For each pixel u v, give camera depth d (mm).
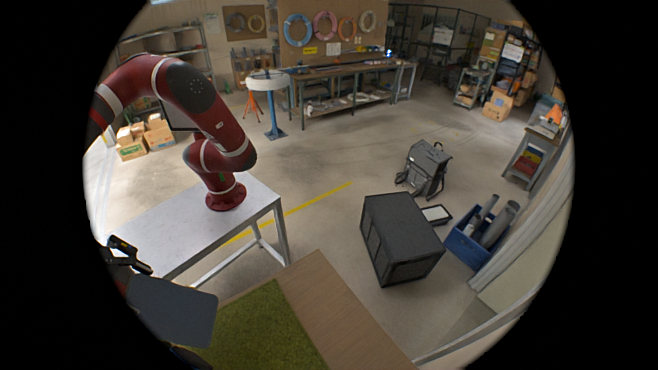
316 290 720
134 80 419
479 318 1340
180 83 419
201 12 4005
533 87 5524
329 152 3027
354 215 2126
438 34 5371
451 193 2408
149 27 3556
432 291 1530
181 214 967
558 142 2008
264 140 3247
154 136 2845
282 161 2825
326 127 3646
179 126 801
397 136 3456
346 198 2311
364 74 4392
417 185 2405
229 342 568
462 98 4582
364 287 1565
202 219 952
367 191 2407
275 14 4852
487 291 1379
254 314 642
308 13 3066
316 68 3503
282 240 1282
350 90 4471
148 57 425
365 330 619
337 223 2042
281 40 3064
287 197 2300
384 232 1479
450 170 2761
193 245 841
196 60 4457
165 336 310
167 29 3605
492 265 1343
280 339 589
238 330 599
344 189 2423
